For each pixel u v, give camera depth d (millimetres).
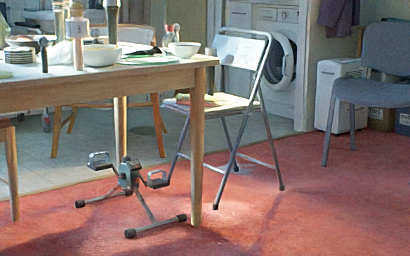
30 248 2496
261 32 2966
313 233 2652
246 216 2833
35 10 4602
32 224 2732
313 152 3844
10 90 2063
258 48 2933
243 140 4105
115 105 3072
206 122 4590
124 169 2778
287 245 2535
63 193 3115
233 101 3040
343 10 4113
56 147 3662
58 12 2478
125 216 2826
